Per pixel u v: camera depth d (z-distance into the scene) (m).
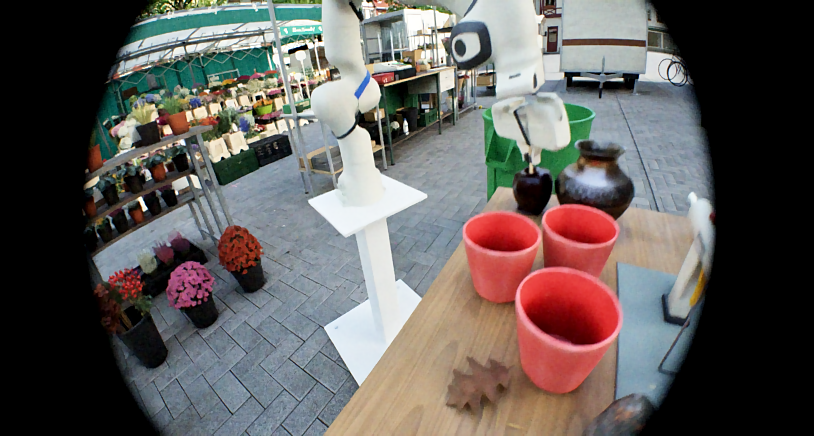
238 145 3.870
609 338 0.231
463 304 0.419
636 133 3.451
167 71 7.462
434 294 0.444
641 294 0.372
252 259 1.746
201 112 5.587
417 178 3.005
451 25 4.506
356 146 0.910
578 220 0.430
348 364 1.233
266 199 3.051
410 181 2.958
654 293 0.368
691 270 0.281
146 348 1.217
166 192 1.941
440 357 0.350
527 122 0.527
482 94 7.410
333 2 0.714
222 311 1.626
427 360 0.349
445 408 0.295
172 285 1.345
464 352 0.351
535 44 0.464
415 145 4.075
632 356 0.299
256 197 3.146
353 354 1.275
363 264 1.180
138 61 6.530
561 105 0.442
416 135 4.550
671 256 0.426
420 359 0.351
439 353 0.355
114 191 1.454
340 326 1.425
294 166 3.964
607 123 3.964
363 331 1.381
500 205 0.655
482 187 2.614
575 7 5.617
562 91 6.634
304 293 1.693
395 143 3.462
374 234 1.065
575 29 5.817
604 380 0.287
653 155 2.781
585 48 5.869
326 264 1.910
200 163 1.909
